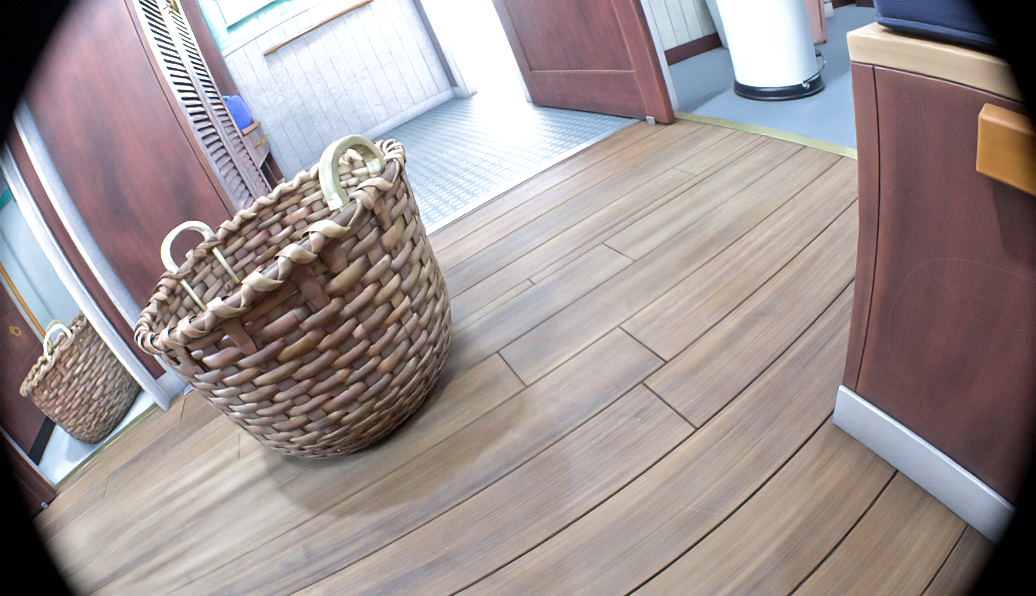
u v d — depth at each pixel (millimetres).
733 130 1055
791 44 1010
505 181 1272
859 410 368
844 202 686
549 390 622
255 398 498
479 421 621
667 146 1100
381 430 617
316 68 2355
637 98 1250
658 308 668
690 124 1168
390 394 587
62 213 726
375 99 2590
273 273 428
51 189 693
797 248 649
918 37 175
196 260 707
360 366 543
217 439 802
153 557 575
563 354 667
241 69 2149
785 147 904
